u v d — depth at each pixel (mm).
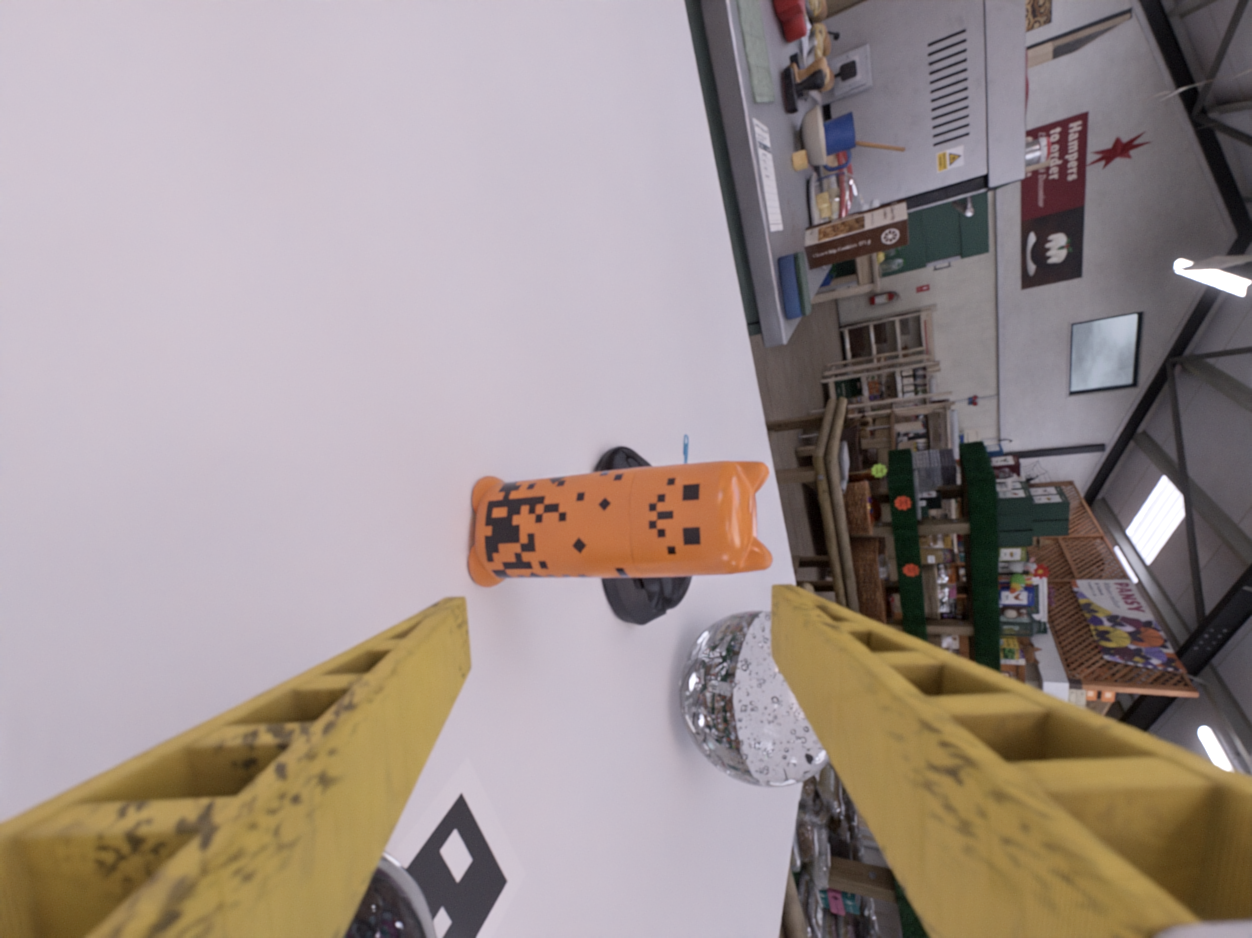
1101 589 7643
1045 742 54
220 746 52
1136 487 9113
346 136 178
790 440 5352
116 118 125
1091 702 7066
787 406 5349
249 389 146
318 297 165
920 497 3410
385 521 180
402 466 187
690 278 461
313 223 165
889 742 58
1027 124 8133
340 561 165
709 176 532
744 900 462
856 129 1649
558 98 295
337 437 167
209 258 139
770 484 658
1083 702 6621
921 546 3462
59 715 109
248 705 60
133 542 122
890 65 1553
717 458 488
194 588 131
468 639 101
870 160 1671
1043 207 8496
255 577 143
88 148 120
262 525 146
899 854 57
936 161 1613
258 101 153
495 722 217
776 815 570
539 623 247
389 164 192
